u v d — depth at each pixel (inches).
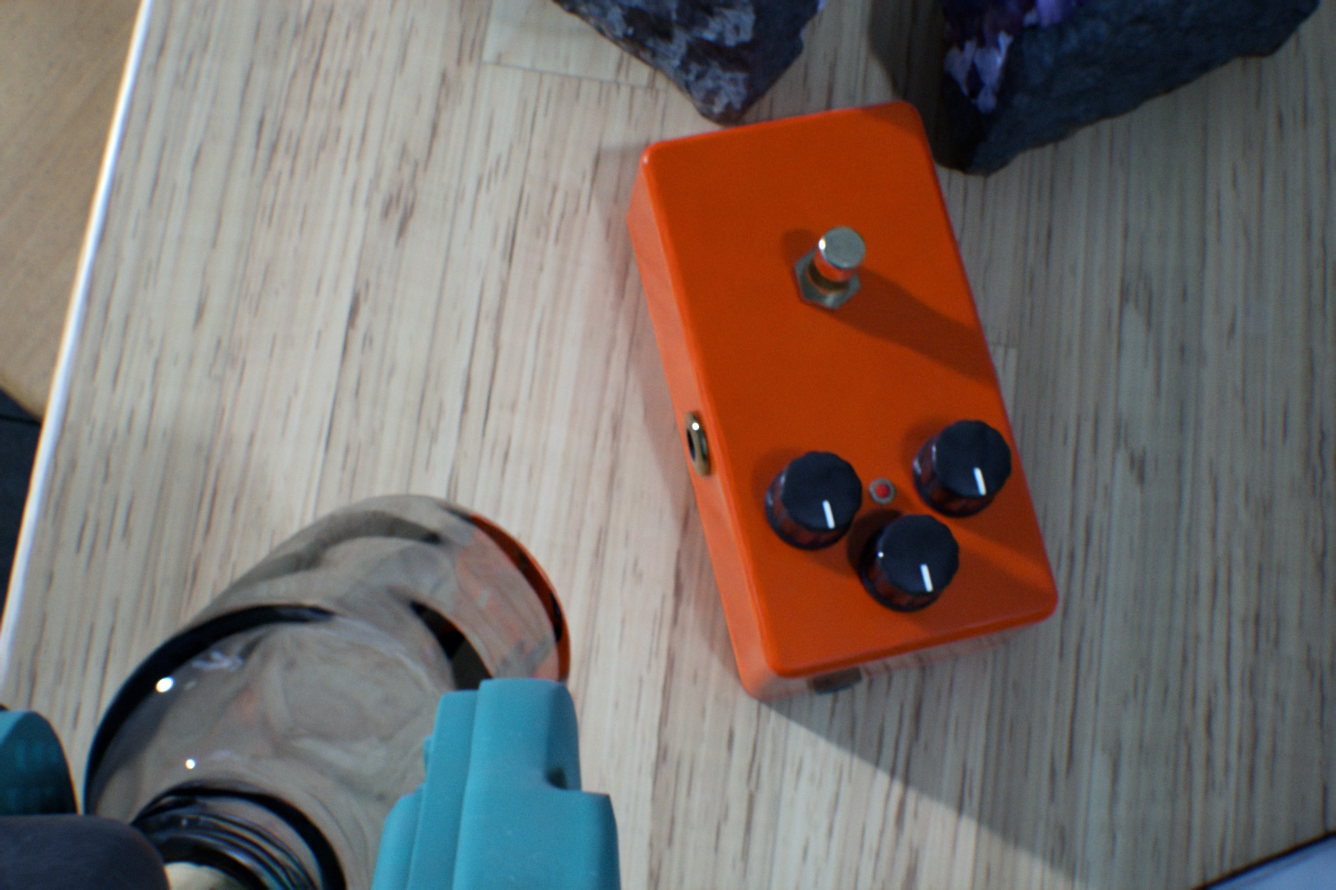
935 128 16.93
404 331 15.95
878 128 15.43
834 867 15.18
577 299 16.18
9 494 51.02
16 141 27.22
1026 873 15.32
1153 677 15.85
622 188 16.48
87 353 15.63
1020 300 16.59
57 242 26.89
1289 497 16.39
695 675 15.47
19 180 27.07
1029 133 16.29
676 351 15.34
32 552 15.16
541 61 16.71
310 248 16.05
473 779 5.52
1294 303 16.87
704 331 14.83
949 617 14.45
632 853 15.05
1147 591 16.04
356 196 16.21
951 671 15.69
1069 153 17.01
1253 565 16.20
